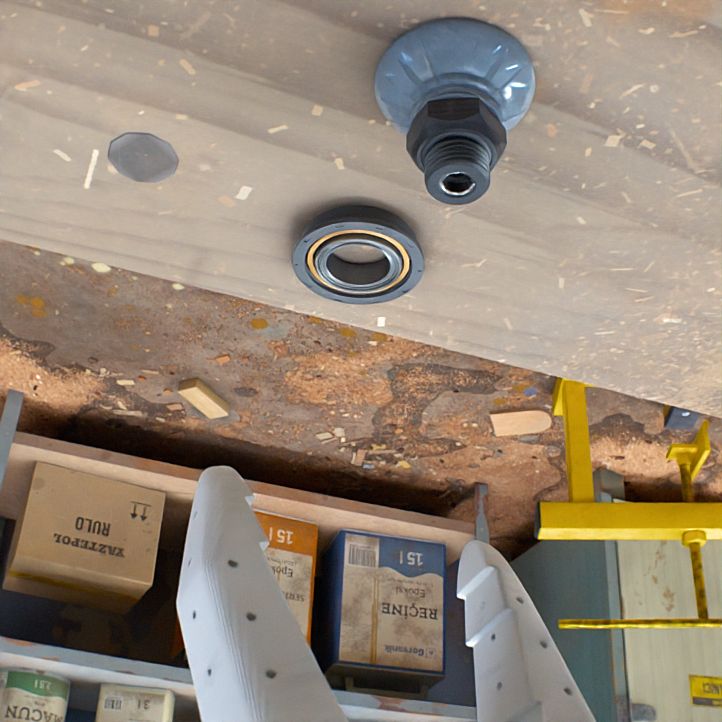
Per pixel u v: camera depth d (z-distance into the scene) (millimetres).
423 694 2200
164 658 2333
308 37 195
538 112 210
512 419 2054
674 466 2220
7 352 1934
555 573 2302
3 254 1658
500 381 1943
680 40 190
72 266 1680
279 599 149
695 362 292
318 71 203
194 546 156
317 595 2566
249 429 2163
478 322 279
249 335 1842
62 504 2017
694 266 253
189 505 2194
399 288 255
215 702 140
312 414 2092
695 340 282
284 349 1878
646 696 1923
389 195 236
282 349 1879
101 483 2081
